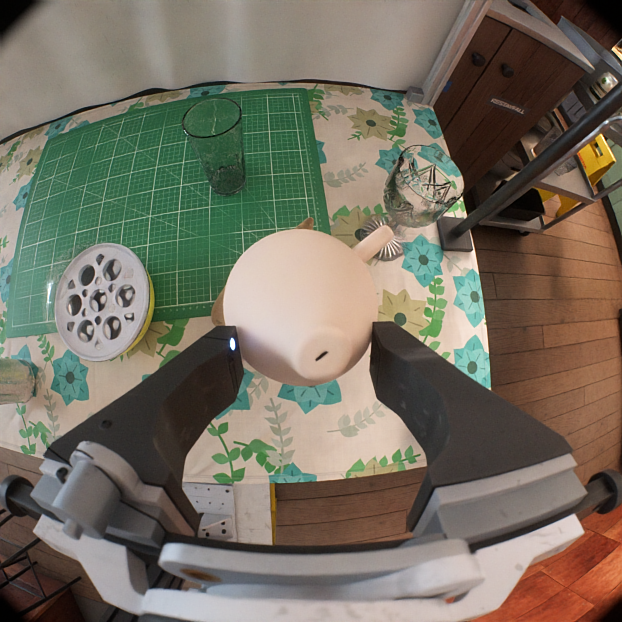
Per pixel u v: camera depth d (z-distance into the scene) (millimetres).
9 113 349
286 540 971
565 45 348
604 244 1432
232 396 114
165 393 82
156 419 71
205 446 360
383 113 486
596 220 1463
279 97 468
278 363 115
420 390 89
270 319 114
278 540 968
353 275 119
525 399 1166
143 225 401
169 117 441
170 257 397
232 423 369
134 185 411
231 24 337
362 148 463
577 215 1433
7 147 404
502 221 1142
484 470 53
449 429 66
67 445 58
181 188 417
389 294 420
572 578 654
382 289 420
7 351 341
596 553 717
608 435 1187
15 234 376
